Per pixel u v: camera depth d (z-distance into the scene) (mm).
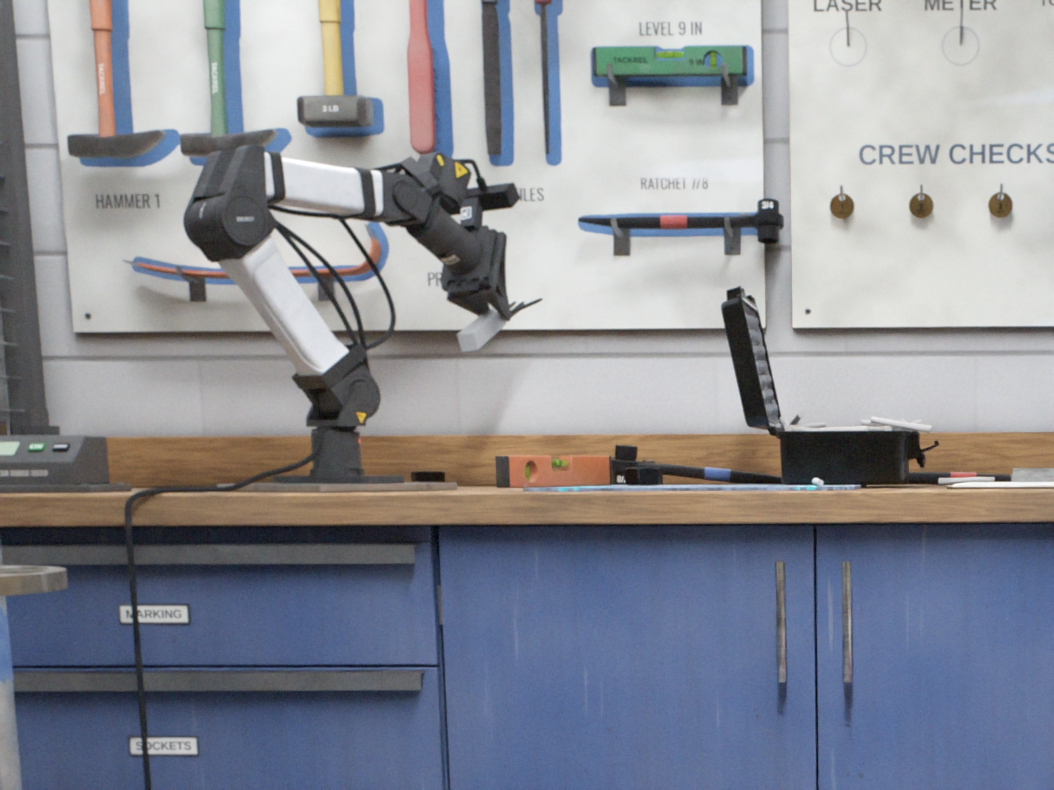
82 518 2241
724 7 2713
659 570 2280
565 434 2827
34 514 2241
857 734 2311
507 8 2719
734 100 2733
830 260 2773
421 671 2288
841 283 2779
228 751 2329
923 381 2821
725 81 2729
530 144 2751
